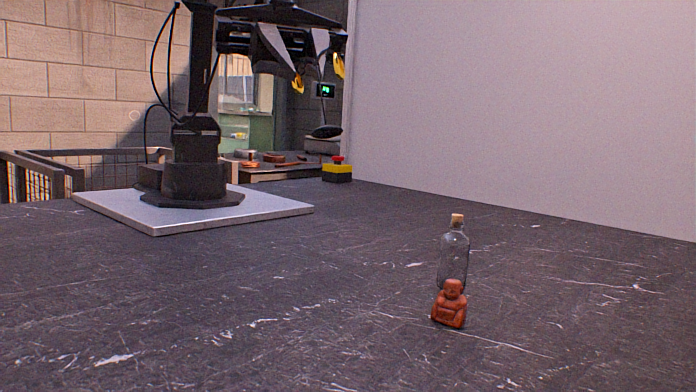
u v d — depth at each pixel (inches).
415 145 59.09
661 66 41.68
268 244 33.13
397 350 19.60
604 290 28.06
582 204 46.88
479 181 53.86
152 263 28.02
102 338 19.14
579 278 29.93
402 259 31.60
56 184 61.25
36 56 118.34
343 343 19.91
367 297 24.90
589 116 45.81
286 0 22.74
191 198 40.61
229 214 38.13
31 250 29.00
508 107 50.96
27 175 120.85
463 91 54.25
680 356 20.55
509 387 17.41
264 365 17.89
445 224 42.24
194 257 29.51
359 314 22.80
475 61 53.00
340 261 30.43
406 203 50.71
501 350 20.13
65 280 24.74
